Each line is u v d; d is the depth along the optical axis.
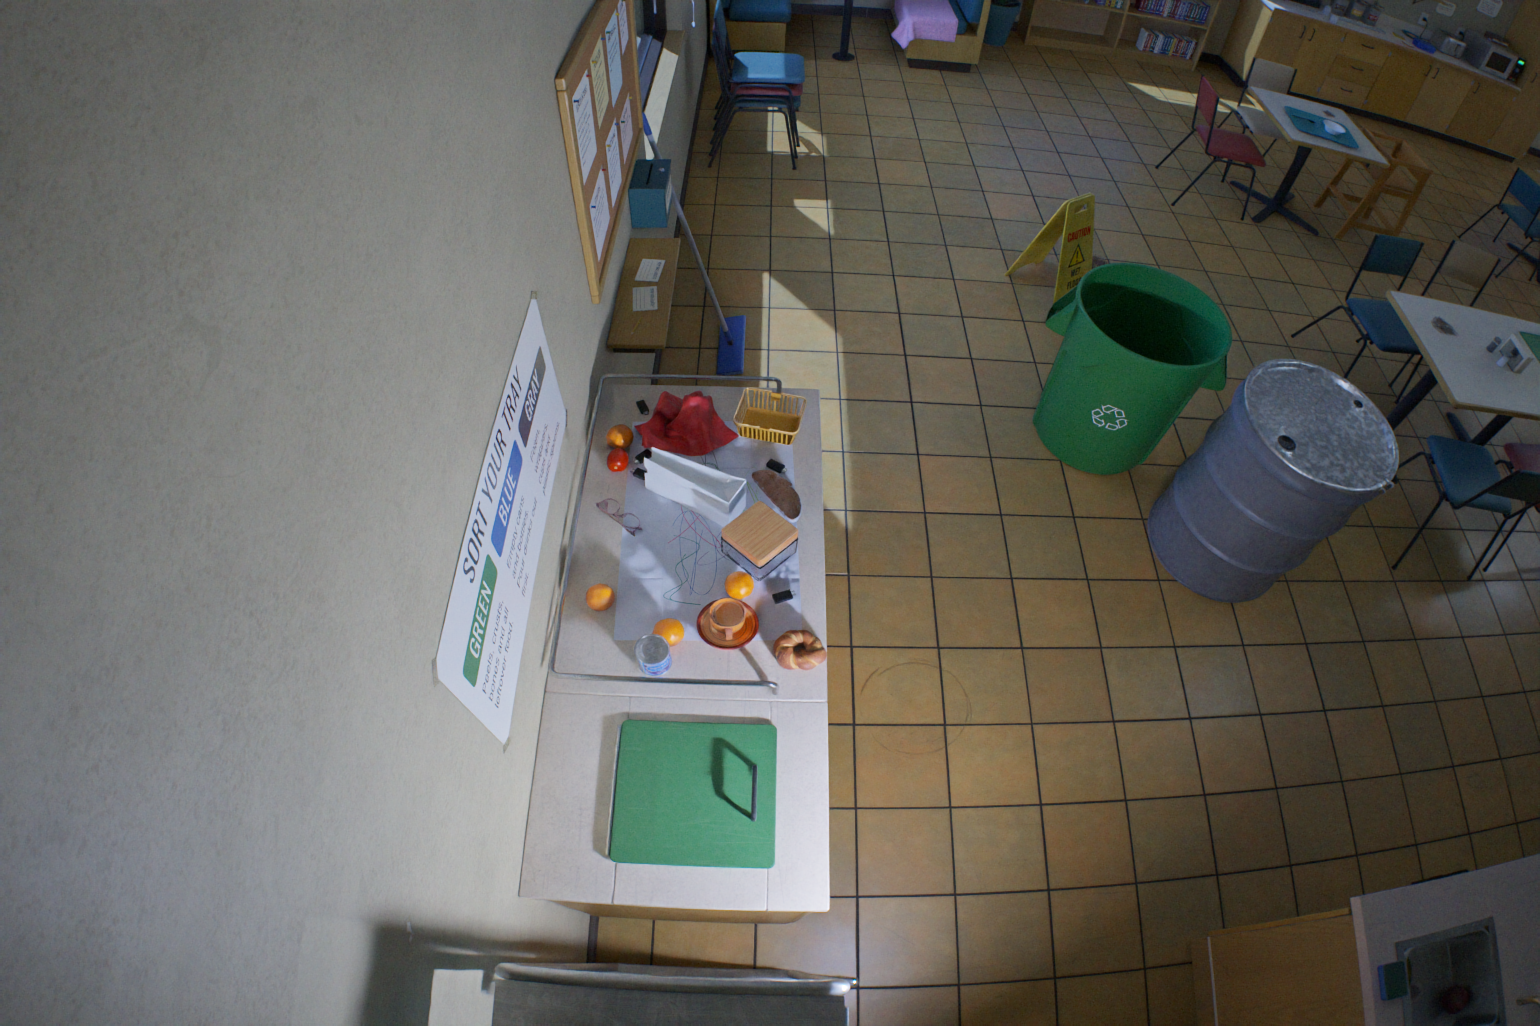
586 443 2.070
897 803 2.563
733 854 1.555
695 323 3.807
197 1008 0.507
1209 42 5.961
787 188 4.486
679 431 2.155
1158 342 3.206
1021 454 3.399
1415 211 4.945
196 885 0.540
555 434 1.796
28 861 0.366
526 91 1.358
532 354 1.568
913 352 3.729
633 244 2.641
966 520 3.201
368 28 0.748
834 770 2.626
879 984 2.227
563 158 1.685
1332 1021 1.504
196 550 0.574
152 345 0.504
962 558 3.101
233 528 0.626
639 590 1.904
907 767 2.634
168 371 0.526
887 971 2.251
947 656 2.867
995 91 5.369
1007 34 5.810
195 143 0.513
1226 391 3.670
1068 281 3.843
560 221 1.714
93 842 0.430
